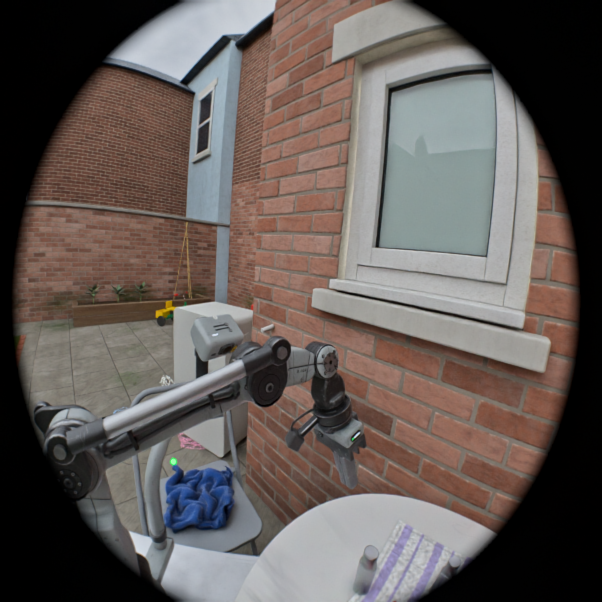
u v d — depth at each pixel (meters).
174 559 0.460
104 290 4.424
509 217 0.604
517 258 0.608
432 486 0.735
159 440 0.229
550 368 0.516
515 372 0.577
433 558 0.463
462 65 0.636
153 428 0.224
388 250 0.859
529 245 0.584
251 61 5.314
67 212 3.774
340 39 0.866
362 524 0.560
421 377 0.758
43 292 3.667
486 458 0.626
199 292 5.870
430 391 0.736
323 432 0.362
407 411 0.790
